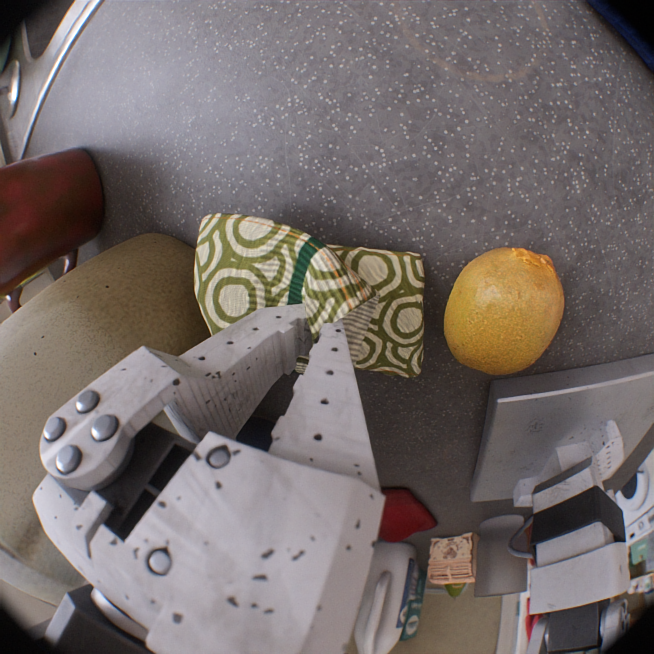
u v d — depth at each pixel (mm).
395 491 243
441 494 240
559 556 75
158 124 104
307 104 89
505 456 154
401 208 106
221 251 96
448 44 60
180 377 51
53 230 106
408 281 110
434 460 203
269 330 84
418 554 448
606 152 59
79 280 91
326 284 88
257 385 82
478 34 53
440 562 302
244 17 66
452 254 111
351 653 526
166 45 75
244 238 94
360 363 134
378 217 111
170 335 109
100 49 73
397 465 220
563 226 86
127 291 100
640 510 613
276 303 102
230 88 89
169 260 125
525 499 159
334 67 77
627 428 110
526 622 869
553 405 119
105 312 89
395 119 85
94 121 105
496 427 139
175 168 118
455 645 496
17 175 73
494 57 57
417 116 82
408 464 215
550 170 76
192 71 85
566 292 101
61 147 119
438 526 306
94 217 136
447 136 84
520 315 75
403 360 131
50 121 105
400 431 190
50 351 66
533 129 69
